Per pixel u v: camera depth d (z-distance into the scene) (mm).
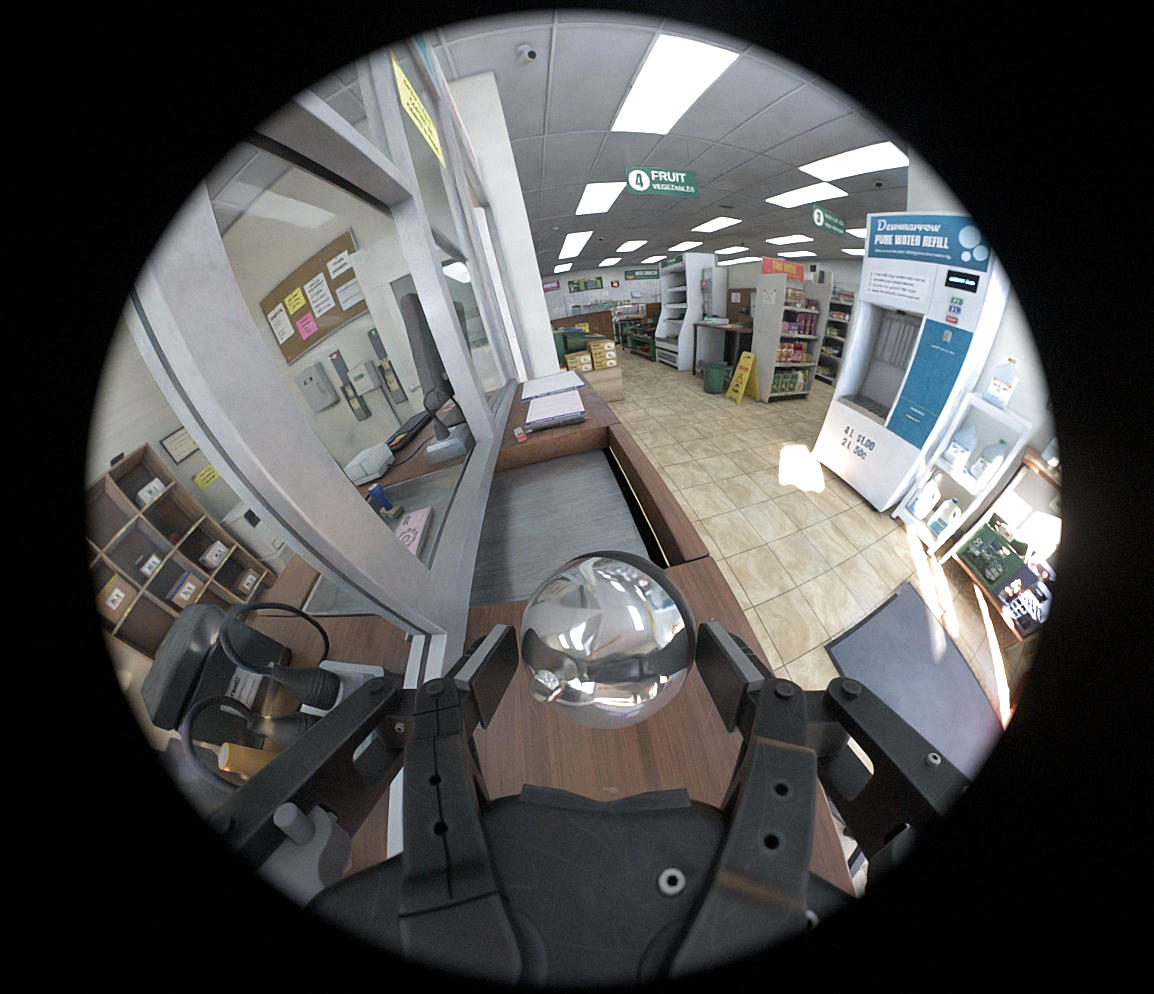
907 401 673
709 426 2225
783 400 2495
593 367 2887
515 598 274
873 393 1034
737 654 60
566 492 405
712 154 1075
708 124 675
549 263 5888
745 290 2384
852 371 1032
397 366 1320
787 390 2375
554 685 63
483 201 834
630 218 3069
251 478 59
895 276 444
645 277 8081
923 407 584
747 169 1178
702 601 183
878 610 674
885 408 969
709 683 68
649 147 1117
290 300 894
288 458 73
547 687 62
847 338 2170
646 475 322
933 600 533
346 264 907
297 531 82
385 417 1730
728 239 3956
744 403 2538
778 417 2180
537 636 83
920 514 778
